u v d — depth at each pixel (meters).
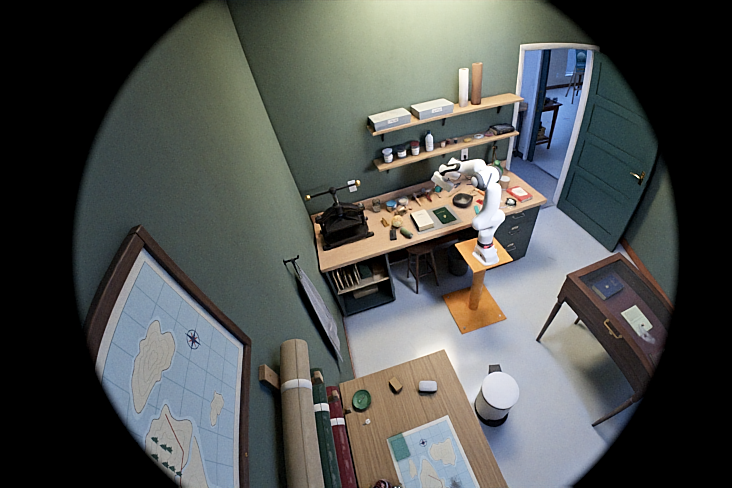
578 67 5.695
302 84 1.896
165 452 0.298
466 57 2.035
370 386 1.525
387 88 2.069
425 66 2.019
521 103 4.095
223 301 0.634
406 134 2.370
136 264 0.374
